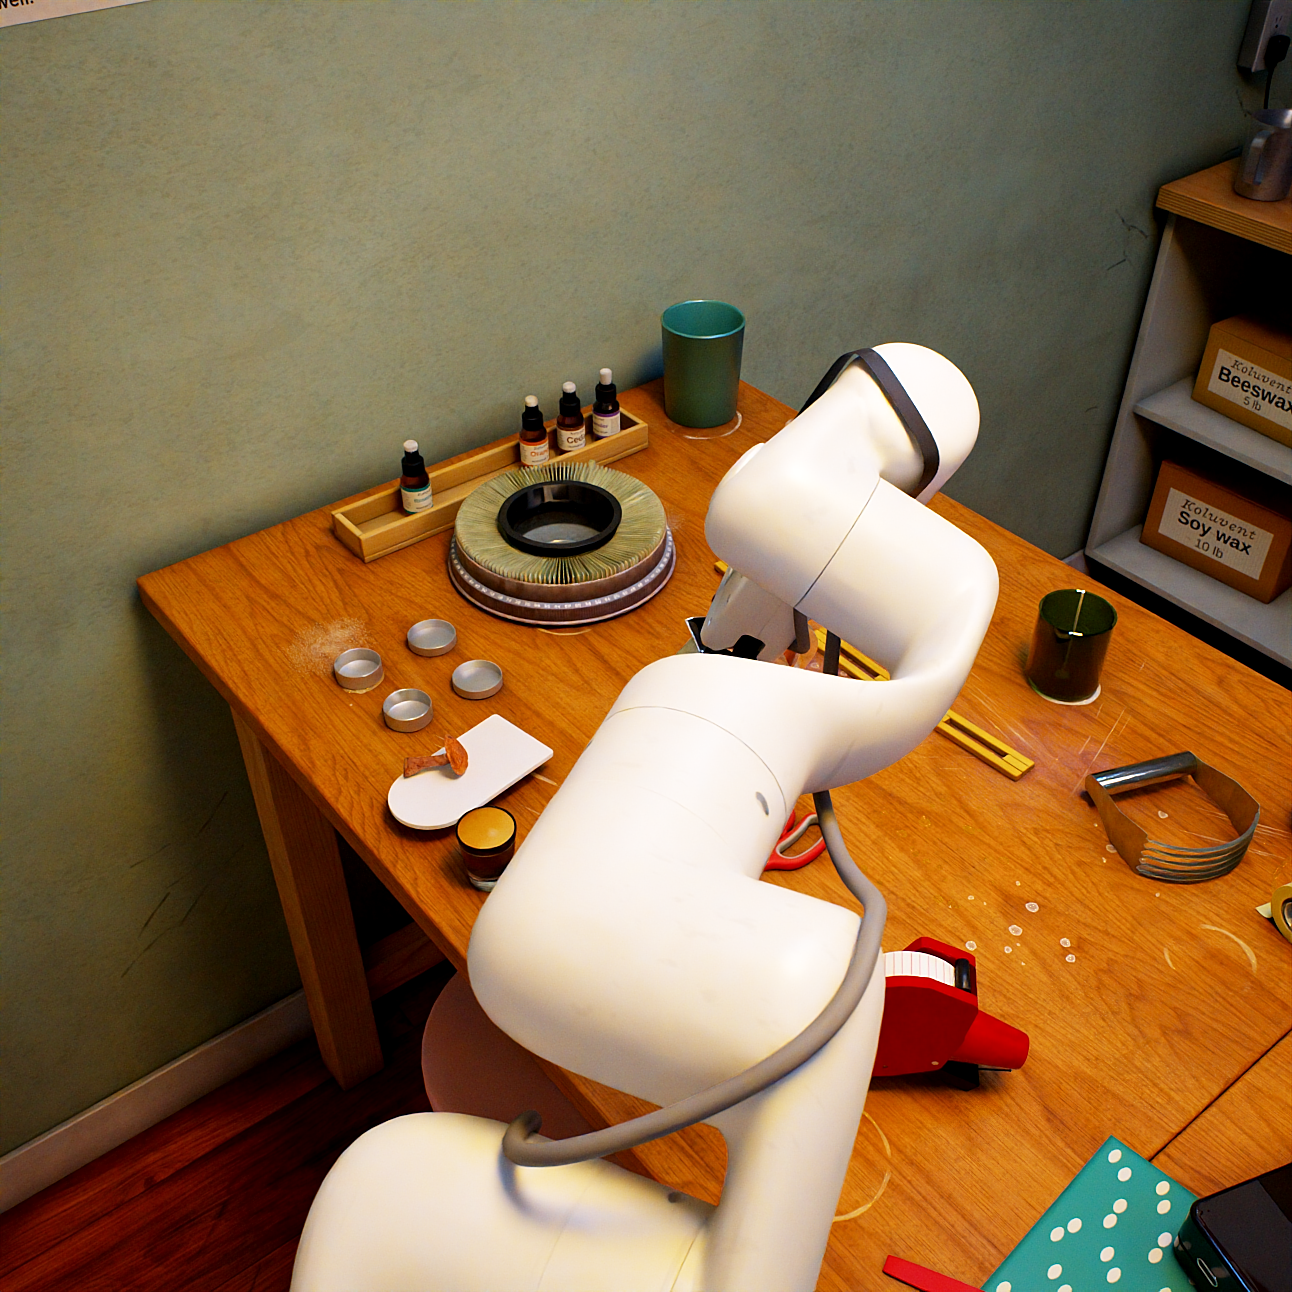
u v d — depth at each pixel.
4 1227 1.889
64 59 1.223
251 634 1.442
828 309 2.040
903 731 0.587
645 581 1.468
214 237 1.393
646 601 1.486
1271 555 2.713
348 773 1.283
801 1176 0.436
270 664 1.404
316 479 1.622
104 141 1.280
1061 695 1.355
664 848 0.484
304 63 1.360
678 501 1.635
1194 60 2.299
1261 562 2.737
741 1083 0.427
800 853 1.208
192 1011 1.952
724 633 0.836
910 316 2.171
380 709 1.352
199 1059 1.995
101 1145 1.958
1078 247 2.365
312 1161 1.964
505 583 1.437
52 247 1.299
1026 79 2.055
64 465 1.417
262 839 1.866
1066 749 1.309
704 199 1.778
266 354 1.497
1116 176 2.328
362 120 1.429
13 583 1.448
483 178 1.555
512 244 1.626
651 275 1.787
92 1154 1.955
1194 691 1.374
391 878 1.196
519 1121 0.498
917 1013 0.957
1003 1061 0.989
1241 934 1.140
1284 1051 1.053
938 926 1.146
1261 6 2.306
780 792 0.534
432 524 1.569
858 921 0.470
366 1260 0.469
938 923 1.148
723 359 1.703
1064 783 1.274
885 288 2.097
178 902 1.828
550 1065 1.058
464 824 1.153
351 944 1.883
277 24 1.324
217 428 1.506
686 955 0.449
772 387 2.050
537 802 1.255
